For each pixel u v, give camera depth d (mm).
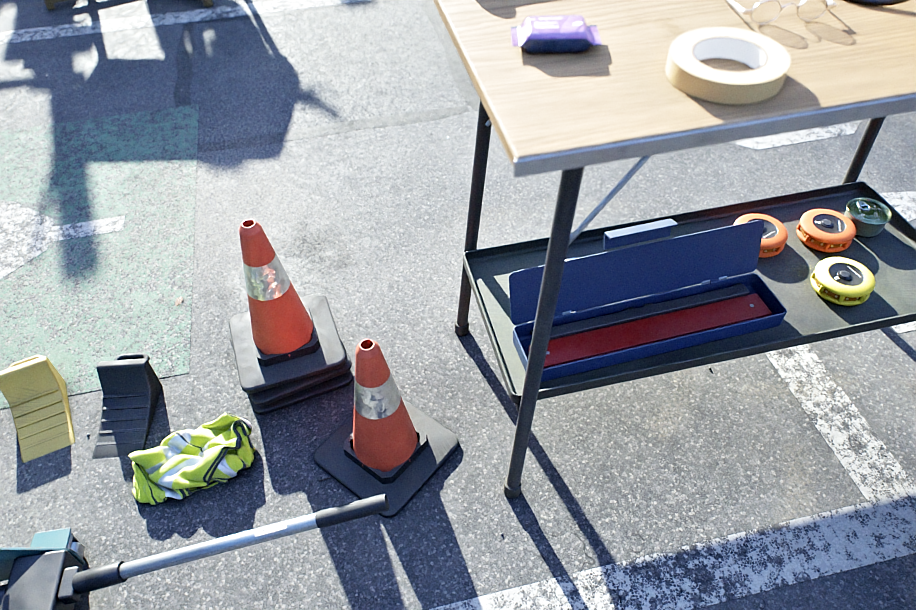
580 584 1156
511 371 1162
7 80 2336
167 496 1257
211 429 1348
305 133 2083
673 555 1186
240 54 2425
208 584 1173
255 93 2246
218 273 1684
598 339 1177
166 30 2560
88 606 1154
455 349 1504
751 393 1408
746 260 1237
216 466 1270
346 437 1343
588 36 814
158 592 1167
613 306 1214
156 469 1285
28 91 2285
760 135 742
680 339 1159
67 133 2111
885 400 1389
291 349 1369
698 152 1969
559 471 1299
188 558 1058
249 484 1297
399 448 1251
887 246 1344
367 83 2273
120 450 1349
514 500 1262
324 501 1270
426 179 1917
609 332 1187
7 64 2411
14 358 1517
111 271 1696
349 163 1976
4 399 1443
